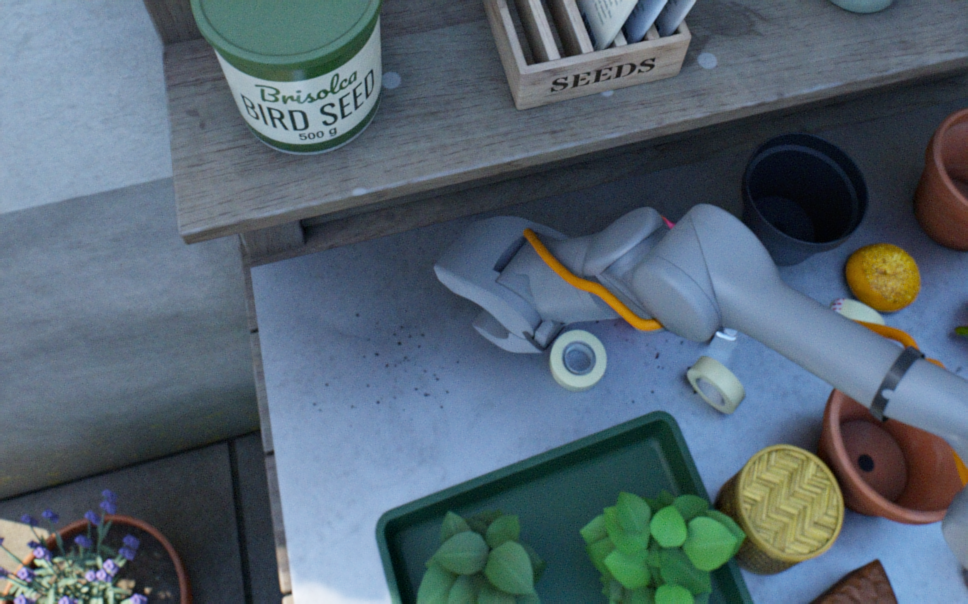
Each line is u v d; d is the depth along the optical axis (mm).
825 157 1069
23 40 789
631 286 706
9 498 1701
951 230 1067
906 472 964
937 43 771
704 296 646
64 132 902
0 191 951
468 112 718
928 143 1069
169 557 1481
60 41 802
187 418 1625
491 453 966
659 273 655
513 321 846
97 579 1328
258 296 1044
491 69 740
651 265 663
